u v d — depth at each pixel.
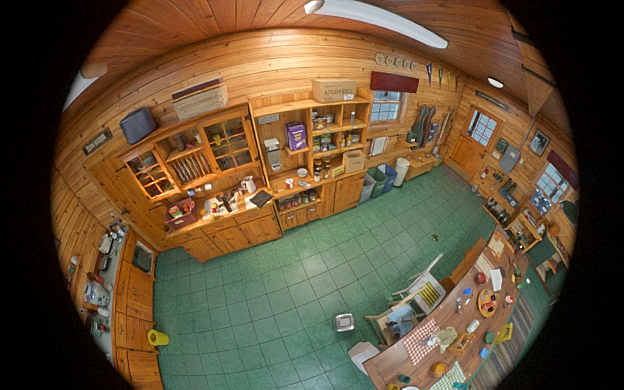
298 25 1.099
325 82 1.477
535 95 0.277
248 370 1.185
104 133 0.796
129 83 0.738
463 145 3.336
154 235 1.952
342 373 1.204
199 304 1.721
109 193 1.157
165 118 1.195
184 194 1.847
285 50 1.309
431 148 3.752
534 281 1.197
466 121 2.997
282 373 1.205
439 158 3.882
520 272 1.018
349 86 1.615
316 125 1.809
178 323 1.437
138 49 0.396
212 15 0.472
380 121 2.593
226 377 1.056
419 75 2.067
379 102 2.315
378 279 2.068
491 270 1.205
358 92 1.931
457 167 3.717
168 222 1.478
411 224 2.699
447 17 0.363
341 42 1.419
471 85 2.431
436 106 2.711
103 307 0.629
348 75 1.751
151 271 1.813
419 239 2.469
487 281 1.130
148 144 1.030
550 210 1.179
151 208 1.676
